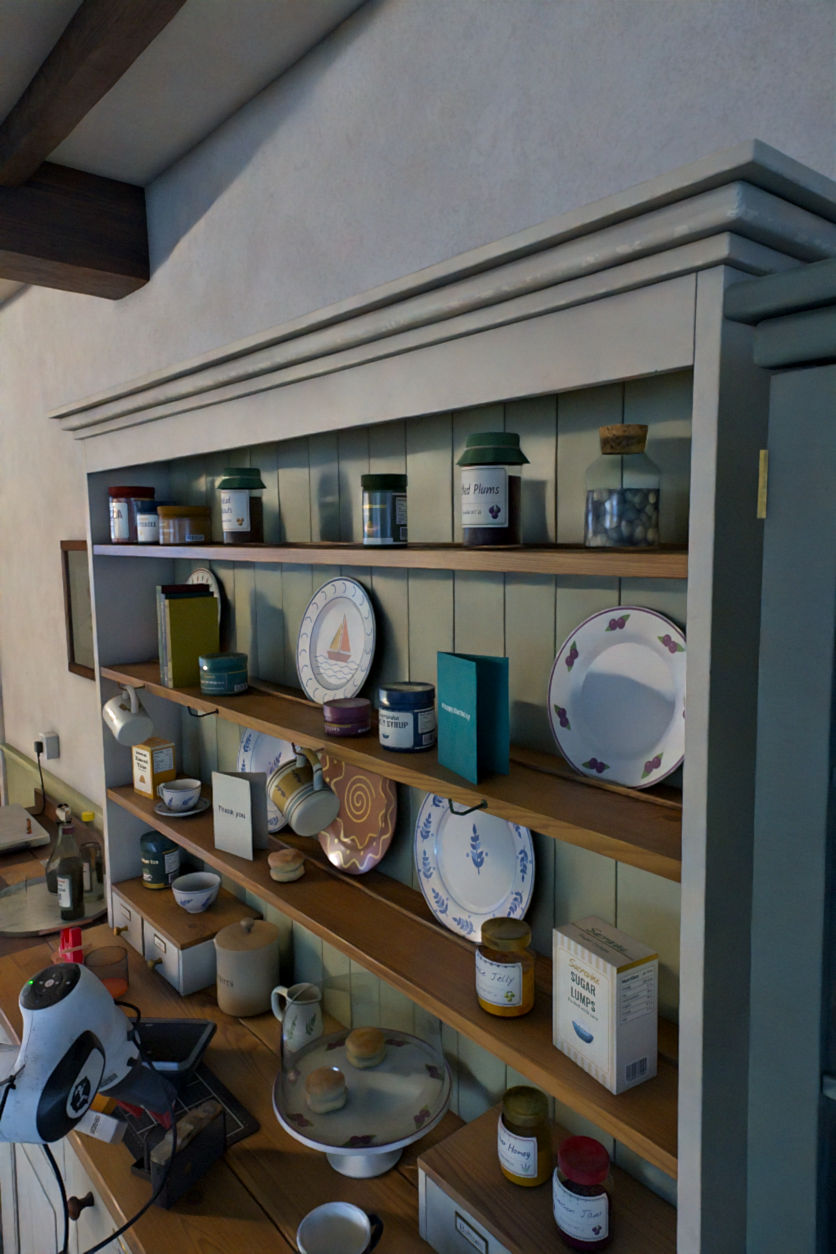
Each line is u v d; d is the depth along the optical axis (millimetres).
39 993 983
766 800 560
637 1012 881
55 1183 1519
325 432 1137
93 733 2702
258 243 1666
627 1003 872
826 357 506
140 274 2054
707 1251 783
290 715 1371
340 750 1171
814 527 521
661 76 964
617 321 754
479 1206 1027
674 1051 947
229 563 1779
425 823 1295
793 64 853
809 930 546
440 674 1058
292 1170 1234
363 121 1381
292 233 1570
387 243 1360
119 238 2014
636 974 875
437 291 881
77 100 1488
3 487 3268
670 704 946
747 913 788
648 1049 895
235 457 1718
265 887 1388
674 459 935
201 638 1656
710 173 622
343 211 1443
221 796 1538
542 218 1111
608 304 760
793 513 530
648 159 984
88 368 2450
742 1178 819
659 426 946
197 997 1686
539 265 772
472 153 1199
